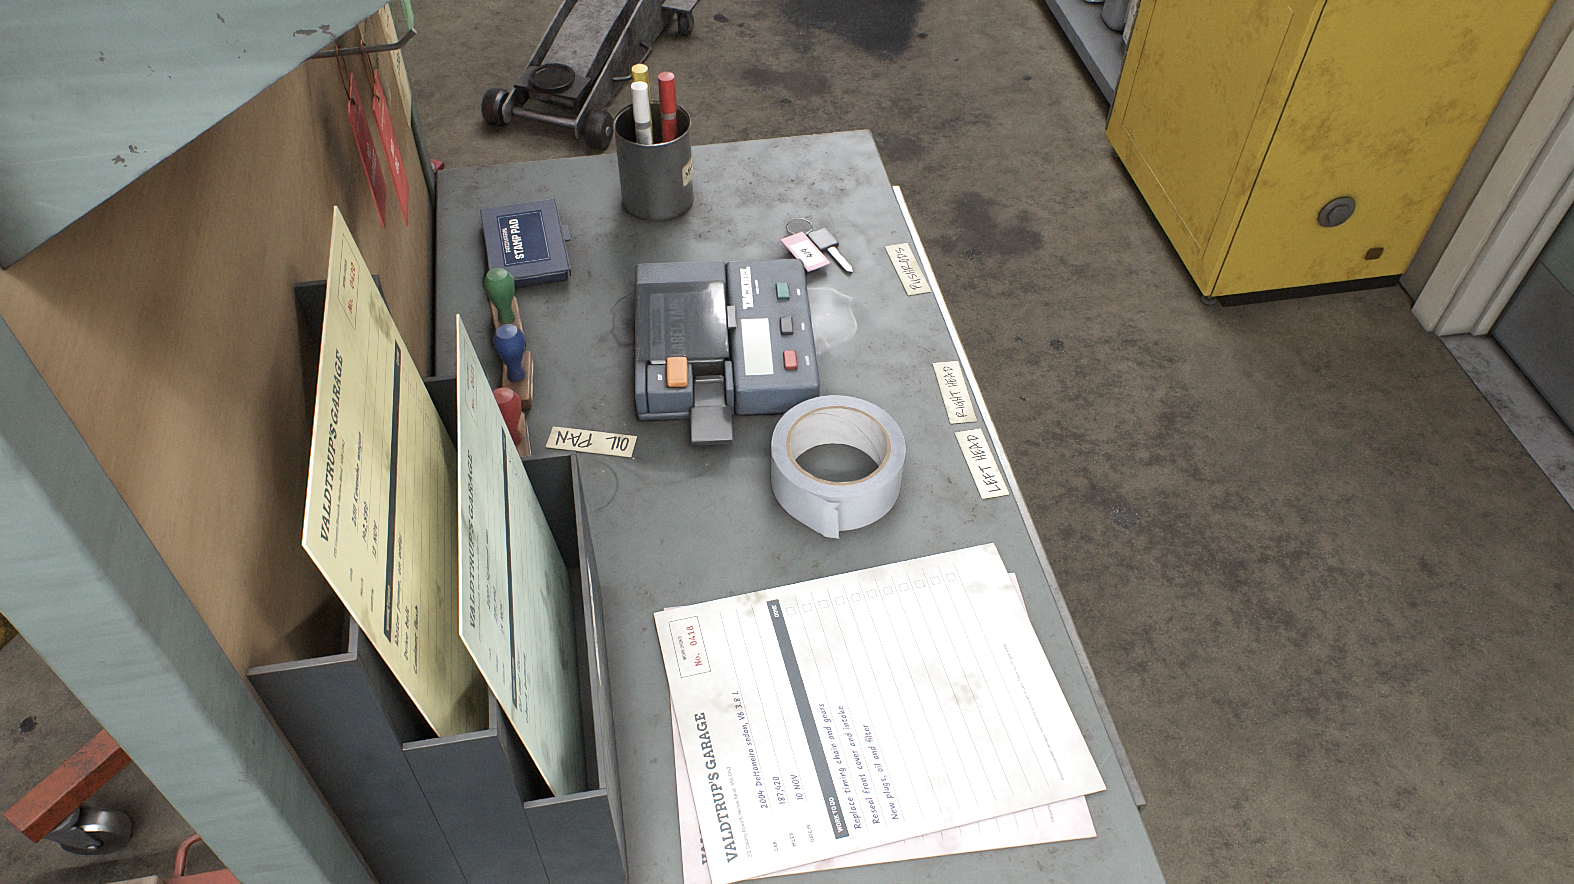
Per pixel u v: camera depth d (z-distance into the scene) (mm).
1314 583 2093
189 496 465
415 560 620
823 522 955
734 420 1049
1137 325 2515
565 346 1106
